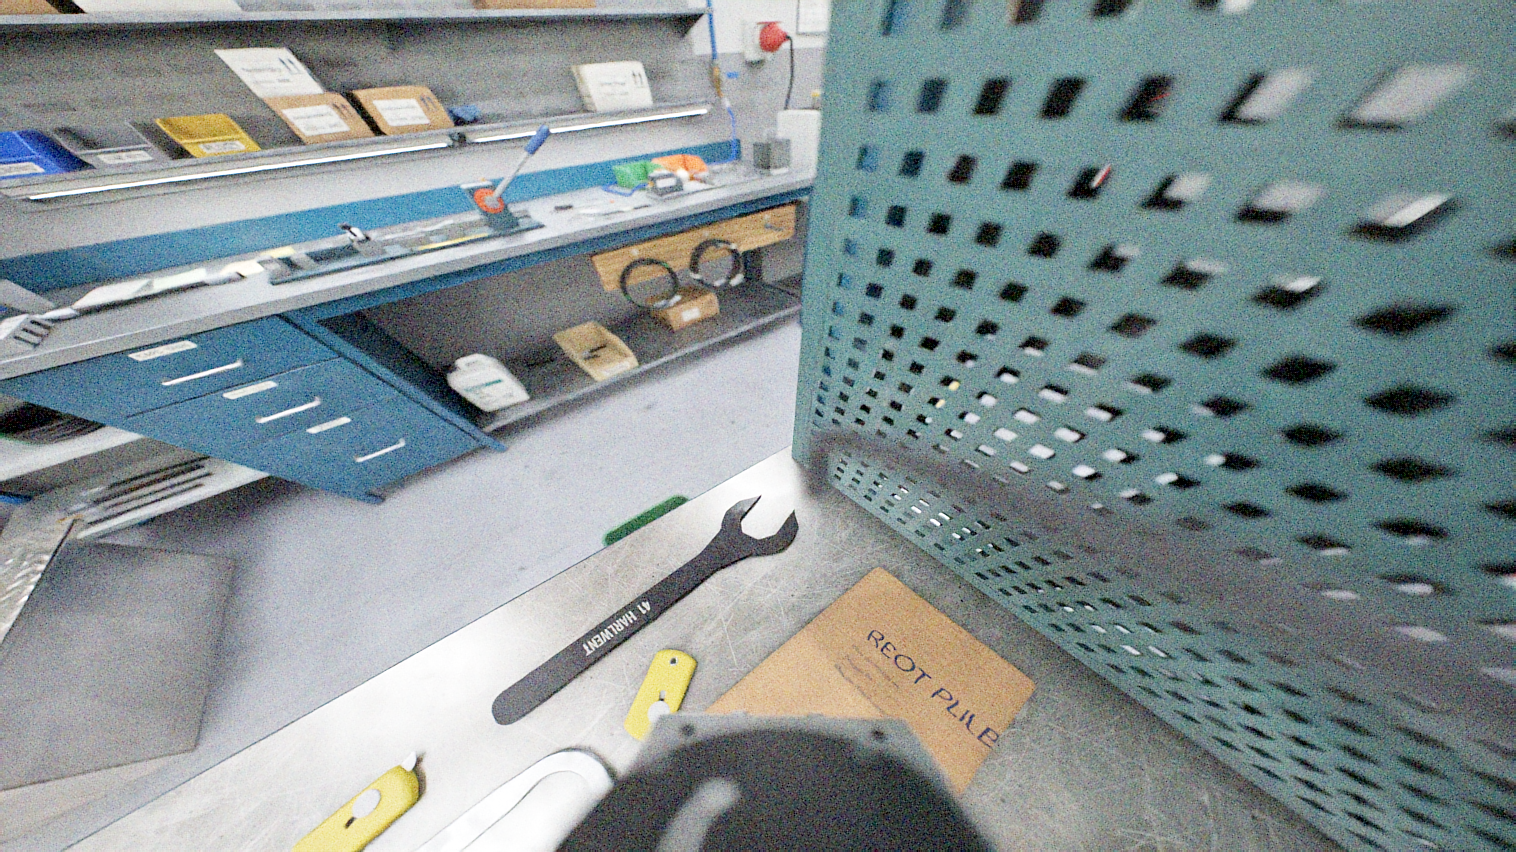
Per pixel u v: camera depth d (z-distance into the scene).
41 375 0.736
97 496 1.183
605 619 0.312
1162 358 0.118
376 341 1.258
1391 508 0.104
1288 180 0.081
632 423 1.668
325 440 1.127
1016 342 0.149
